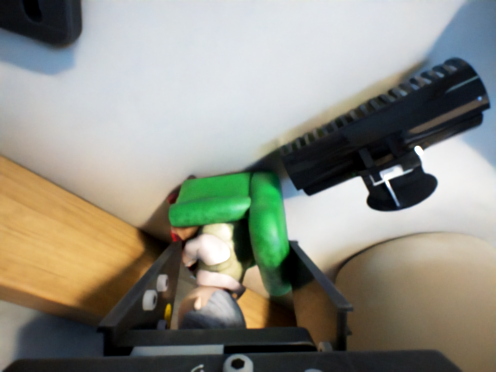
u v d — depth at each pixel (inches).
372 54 4.78
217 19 4.43
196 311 4.61
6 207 6.00
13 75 5.13
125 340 2.63
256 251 4.89
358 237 8.73
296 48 4.72
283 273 5.09
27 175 6.67
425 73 4.55
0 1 3.95
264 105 5.50
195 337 2.68
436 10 4.30
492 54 4.75
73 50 4.80
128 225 8.25
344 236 8.71
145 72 5.05
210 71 5.03
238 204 5.43
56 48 4.78
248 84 5.19
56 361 2.15
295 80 5.12
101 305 6.54
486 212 7.77
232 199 5.48
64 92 5.36
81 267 6.61
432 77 4.35
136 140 6.15
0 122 5.87
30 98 5.46
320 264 9.99
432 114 4.25
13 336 5.90
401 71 4.98
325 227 8.38
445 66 4.29
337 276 10.13
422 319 6.33
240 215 5.46
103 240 7.39
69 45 4.74
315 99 5.39
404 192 4.41
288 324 12.36
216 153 6.39
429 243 7.95
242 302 10.62
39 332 6.27
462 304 6.20
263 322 11.03
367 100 5.39
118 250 7.59
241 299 10.66
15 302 5.99
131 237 8.12
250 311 10.73
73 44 4.73
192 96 5.38
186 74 5.07
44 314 6.51
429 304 6.50
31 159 6.59
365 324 7.32
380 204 4.61
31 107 5.60
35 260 5.94
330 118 5.69
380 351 2.29
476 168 6.61
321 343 3.14
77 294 6.25
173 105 5.52
